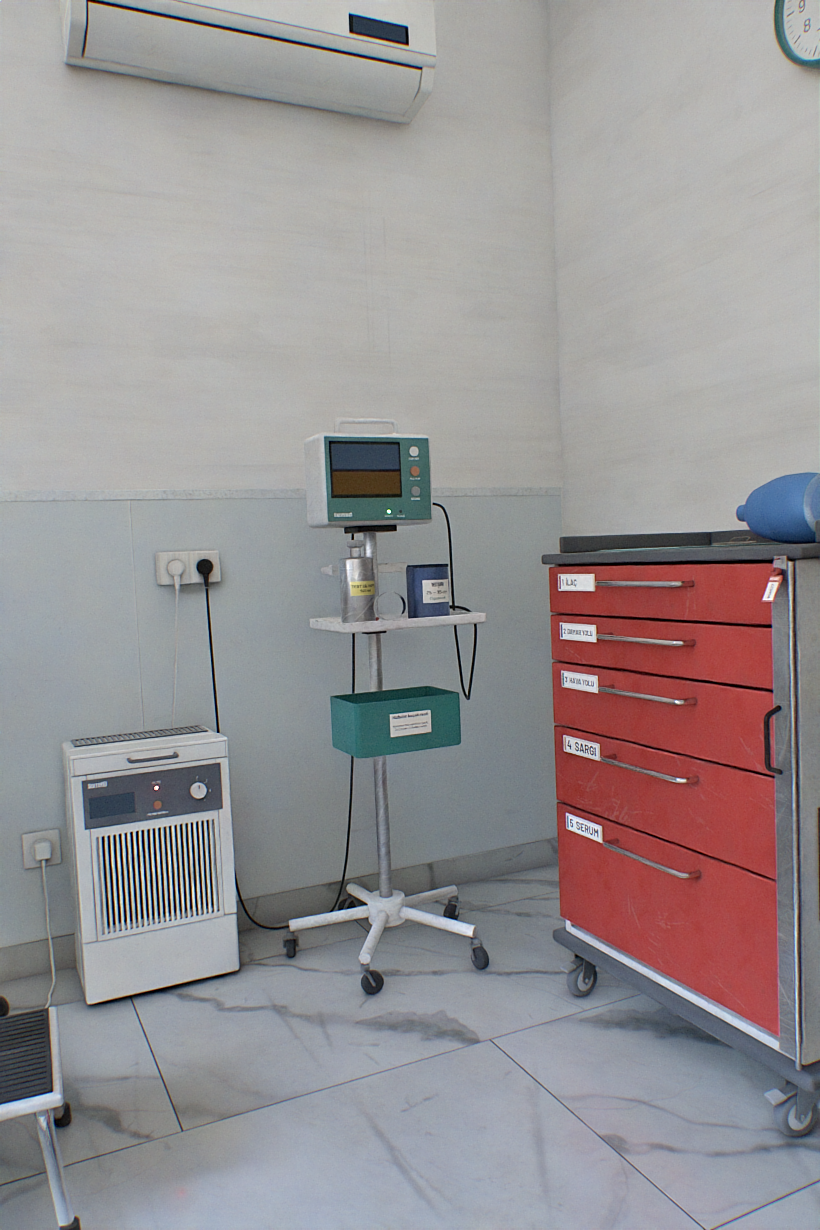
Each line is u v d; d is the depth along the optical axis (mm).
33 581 2181
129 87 2233
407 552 2596
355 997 2032
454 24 2598
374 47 2284
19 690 2177
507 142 2685
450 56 2597
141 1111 1637
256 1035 1885
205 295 2330
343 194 2477
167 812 2073
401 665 2601
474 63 2630
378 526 2166
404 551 2591
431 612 2074
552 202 2759
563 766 1952
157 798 2063
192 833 2141
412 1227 1324
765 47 2022
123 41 2089
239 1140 1542
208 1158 1499
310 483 2148
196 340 2325
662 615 1650
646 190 2394
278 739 2454
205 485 2348
